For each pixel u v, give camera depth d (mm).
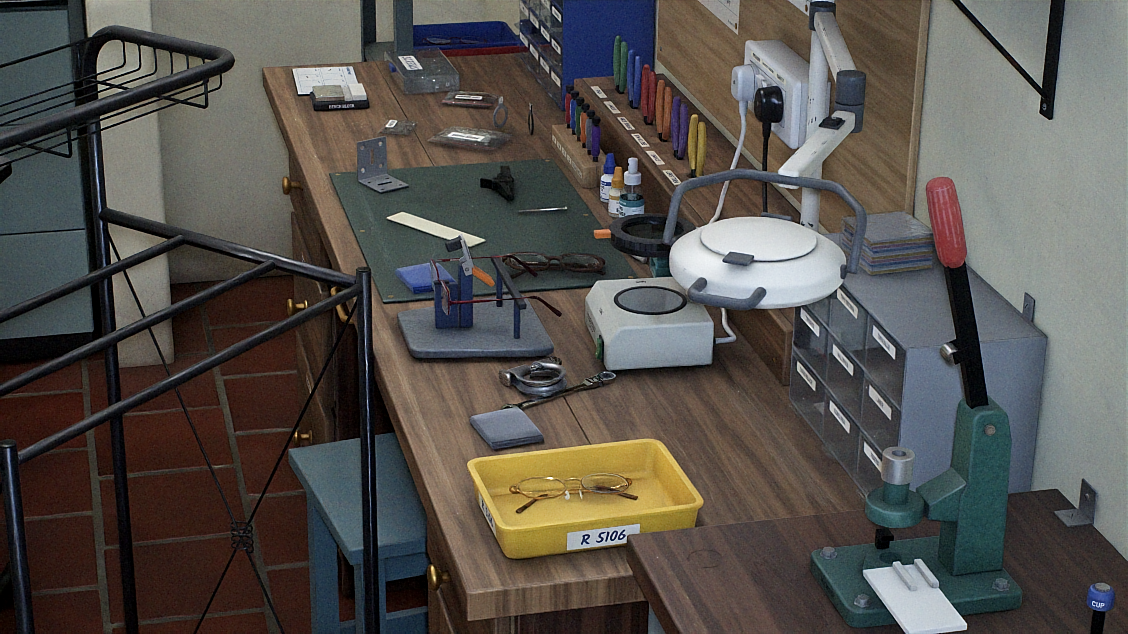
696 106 3247
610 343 2490
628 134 3112
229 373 4405
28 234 4292
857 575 1931
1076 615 1907
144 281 4362
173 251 4818
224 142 4748
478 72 3640
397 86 3559
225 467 4021
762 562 1986
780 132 2684
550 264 2794
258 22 4662
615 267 2810
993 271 2247
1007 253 2210
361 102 3436
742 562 1986
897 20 2410
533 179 3126
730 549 2008
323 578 3137
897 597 1841
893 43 2427
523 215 2986
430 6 4742
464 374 2505
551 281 2762
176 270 4837
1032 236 2149
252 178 4796
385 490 2981
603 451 2246
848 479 2273
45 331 4379
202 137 4732
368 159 3097
